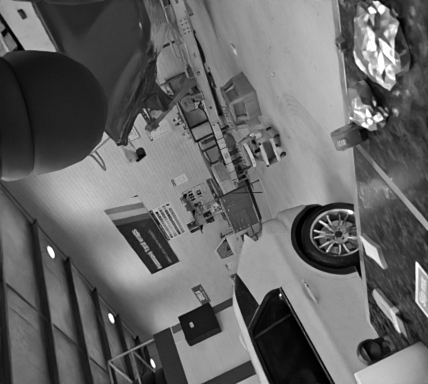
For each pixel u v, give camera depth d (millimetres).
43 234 12782
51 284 11776
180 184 13337
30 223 12349
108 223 13397
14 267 10115
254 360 4039
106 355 13578
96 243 13760
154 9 6569
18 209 11873
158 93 7792
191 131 11500
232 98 6938
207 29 8265
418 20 780
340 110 3896
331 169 4926
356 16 897
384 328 1980
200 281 16725
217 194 13117
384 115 1046
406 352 1552
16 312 9328
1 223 10498
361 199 1490
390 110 1022
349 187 4619
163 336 8600
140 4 5755
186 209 13811
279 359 5385
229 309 8591
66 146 77
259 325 4194
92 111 79
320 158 5135
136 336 17627
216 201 13366
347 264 4136
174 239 14789
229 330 8354
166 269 15639
